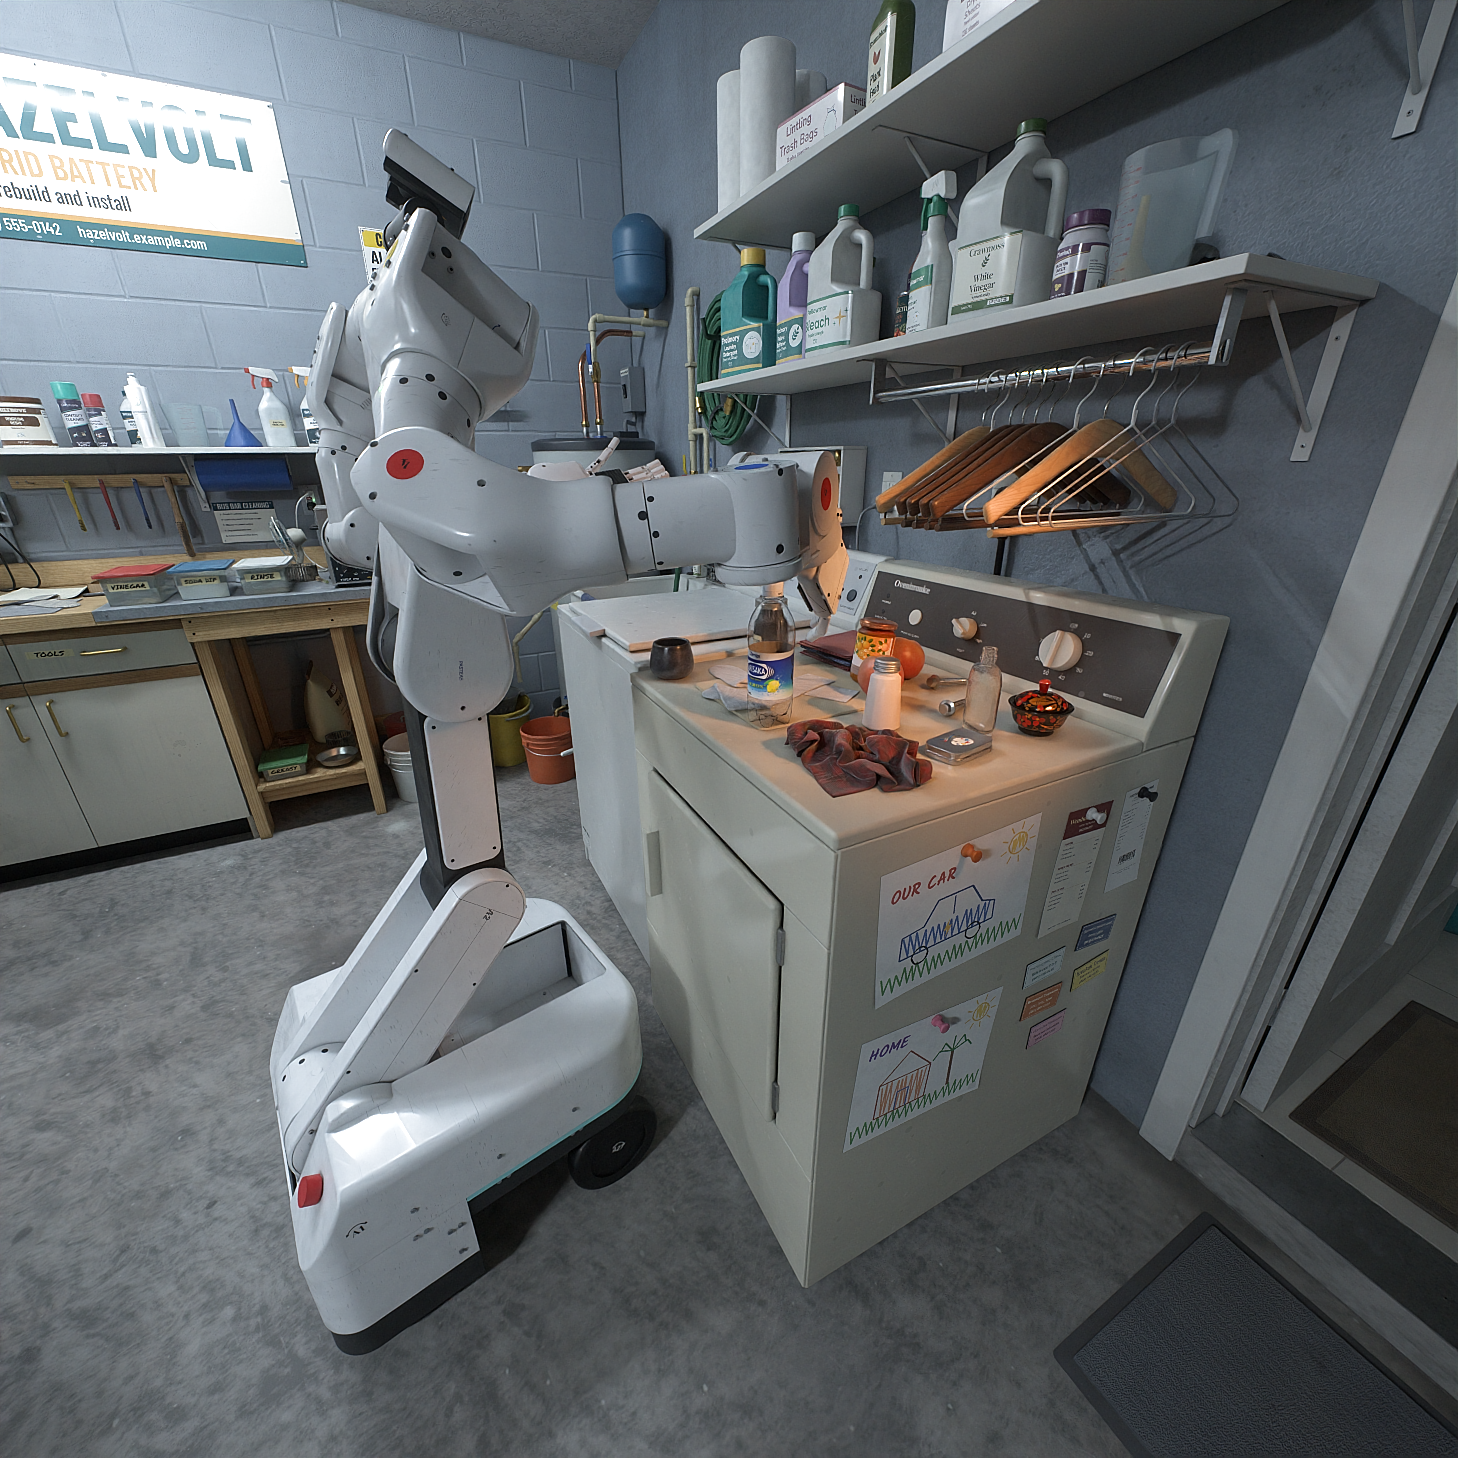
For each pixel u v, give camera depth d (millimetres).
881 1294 1088
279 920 1998
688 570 2858
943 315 1154
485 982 1338
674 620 1588
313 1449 924
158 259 2194
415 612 838
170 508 2433
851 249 1336
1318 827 978
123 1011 1671
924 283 1143
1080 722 1011
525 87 2467
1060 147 1126
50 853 2150
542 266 2692
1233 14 861
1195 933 1172
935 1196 1170
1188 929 1182
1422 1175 1152
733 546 554
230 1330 1052
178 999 1707
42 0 1907
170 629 2083
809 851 776
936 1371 995
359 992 1130
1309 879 1038
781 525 546
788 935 869
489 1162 1015
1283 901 1038
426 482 509
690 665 1221
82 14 1948
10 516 2226
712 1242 1163
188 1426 948
